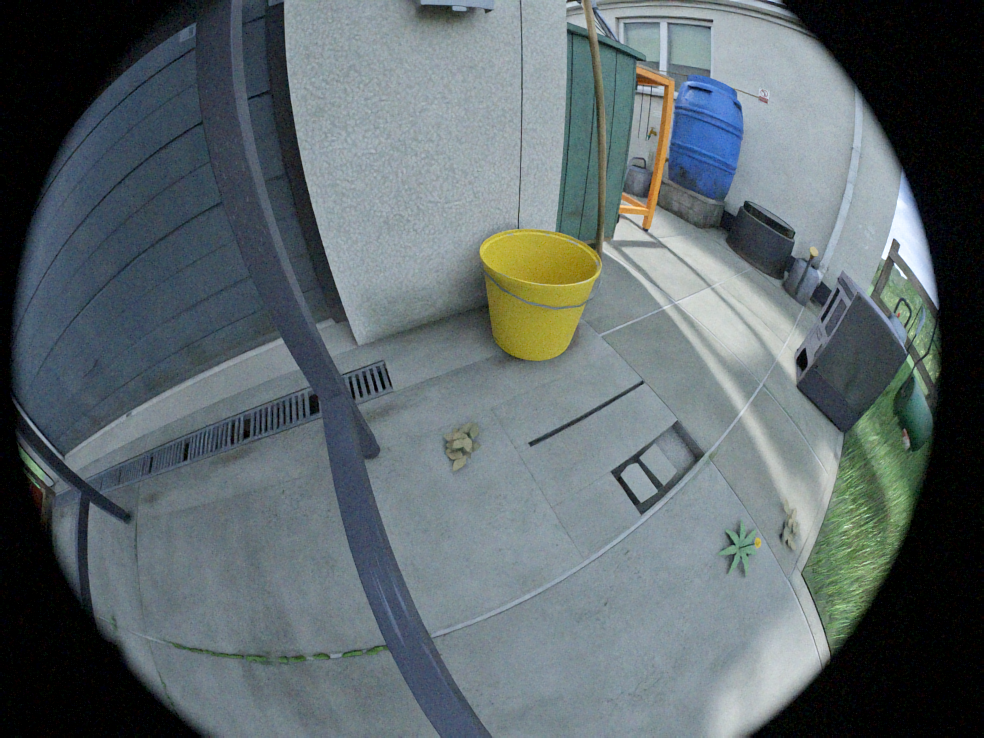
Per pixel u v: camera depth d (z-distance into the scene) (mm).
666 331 830
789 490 401
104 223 243
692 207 1591
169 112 221
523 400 675
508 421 638
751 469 478
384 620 212
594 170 866
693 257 1243
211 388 704
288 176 533
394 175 547
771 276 1196
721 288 1042
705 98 970
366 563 257
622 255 1185
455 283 821
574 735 159
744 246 1287
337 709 192
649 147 2084
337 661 274
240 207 198
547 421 634
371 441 535
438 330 848
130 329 472
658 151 1081
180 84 187
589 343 798
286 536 440
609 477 532
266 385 715
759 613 223
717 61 857
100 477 355
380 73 370
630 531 449
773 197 1176
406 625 210
